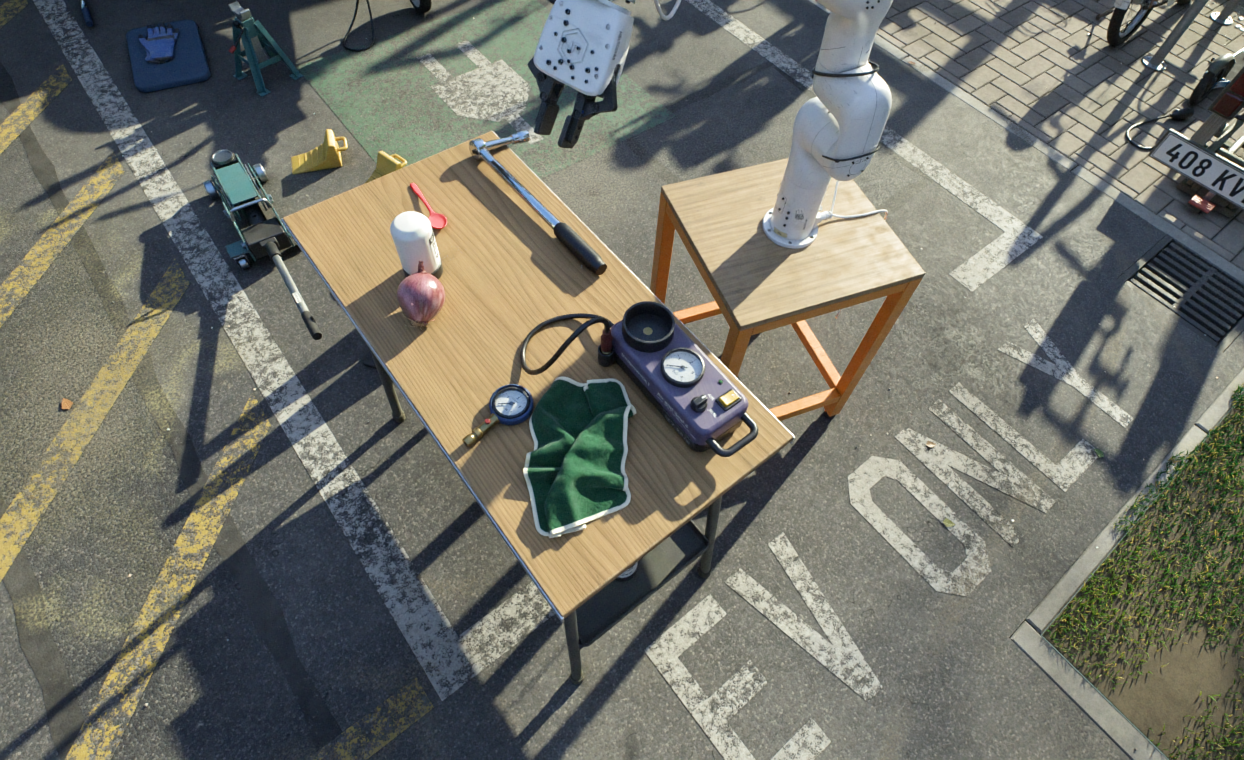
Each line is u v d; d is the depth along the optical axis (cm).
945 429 202.1
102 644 154.2
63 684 149.3
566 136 84.9
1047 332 225.6
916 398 207.4
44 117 246.1
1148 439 205.5
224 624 158.4
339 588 164.7
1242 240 257.9
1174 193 270.0
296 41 281.8
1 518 167.6
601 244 129.5
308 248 123.6
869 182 260.1
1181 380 218.8
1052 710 161.5
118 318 201.8
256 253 210.2
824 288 143.4
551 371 113.1
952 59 311.4
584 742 150.7
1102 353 222.5
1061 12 341.1
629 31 79.7
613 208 242.3
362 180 240.7
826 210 156.4
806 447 195.3
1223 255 252.5
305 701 150.9
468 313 118.3
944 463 195.7
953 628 170.3
